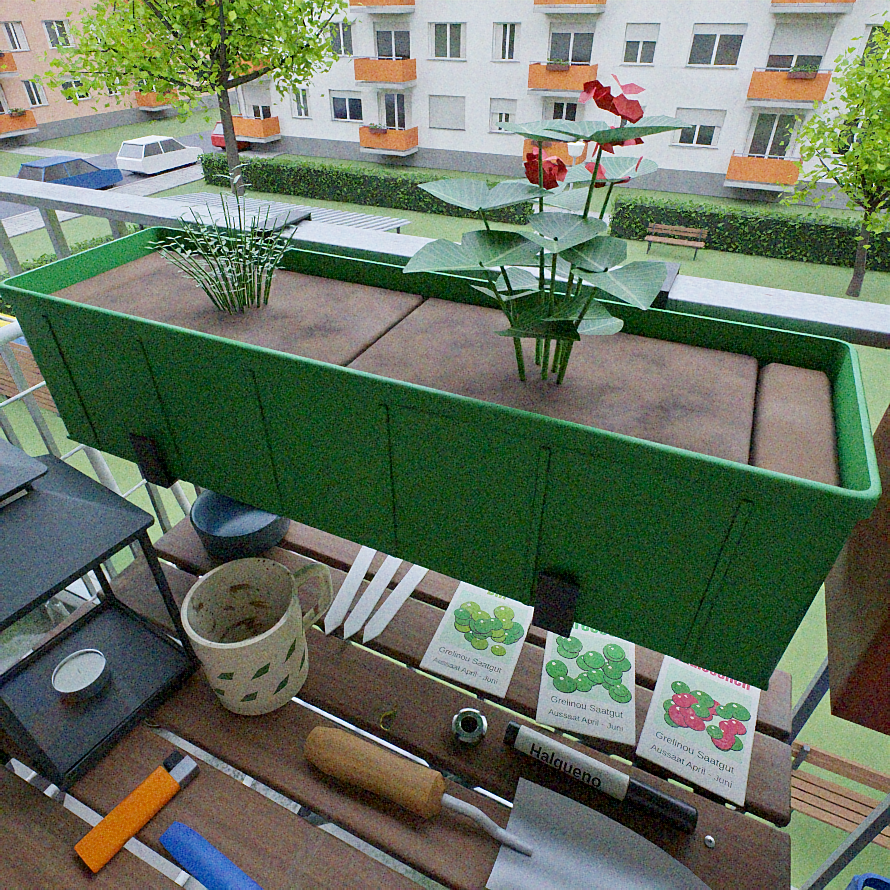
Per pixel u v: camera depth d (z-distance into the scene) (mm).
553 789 430
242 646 416
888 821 636
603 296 446
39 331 480
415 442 364
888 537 324
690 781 432
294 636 453
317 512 448
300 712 477
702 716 470
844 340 392
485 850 399
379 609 555
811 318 396
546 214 325
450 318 456
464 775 442
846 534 279
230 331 441
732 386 373
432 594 571
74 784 434
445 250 318
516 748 447
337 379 360
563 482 331
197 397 435
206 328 445
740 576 314
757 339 402
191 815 417
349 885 384
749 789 429
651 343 420
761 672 344
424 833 407
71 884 385
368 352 413
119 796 427
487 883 371
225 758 451
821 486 268
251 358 383
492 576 400
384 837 406
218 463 470
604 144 306
